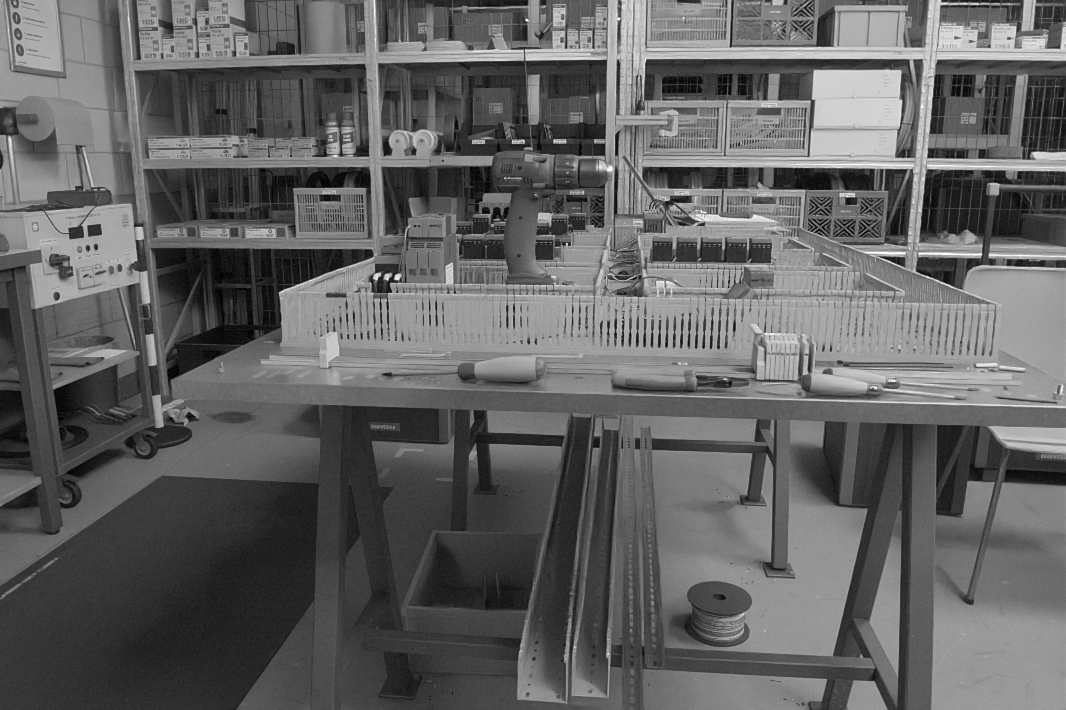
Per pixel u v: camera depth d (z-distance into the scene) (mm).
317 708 1303
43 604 2107
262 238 3821
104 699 1730
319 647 1309
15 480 2436
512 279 1234
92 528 2560
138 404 3914
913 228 3463
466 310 1129
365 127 6038
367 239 3749
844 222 3634
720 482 2962
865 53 3325
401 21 4074
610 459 2354
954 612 2082
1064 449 2003
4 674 1806
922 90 3327
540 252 1524
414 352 1132
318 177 3899
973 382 968
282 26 5687
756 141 3523
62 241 2633
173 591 2185
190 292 4570
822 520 2640
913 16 5490
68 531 2545
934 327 1062
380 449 3306
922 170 3399
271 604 2126
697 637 1980
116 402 3440
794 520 2642
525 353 1129
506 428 3570
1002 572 2285
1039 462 2888
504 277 1432
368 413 3377
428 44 3554
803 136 3514
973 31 3396
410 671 1851
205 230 3843
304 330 1162
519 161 1195
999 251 3441
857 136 3412
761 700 1747
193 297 4319
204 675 1822
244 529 2566
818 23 3619
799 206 3505
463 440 2408
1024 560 2353
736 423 3635
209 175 4753
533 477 3013
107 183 3797
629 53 3426
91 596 2152
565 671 1363
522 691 1311
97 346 3294
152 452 3168
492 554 2187
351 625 2039
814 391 919
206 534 2528
